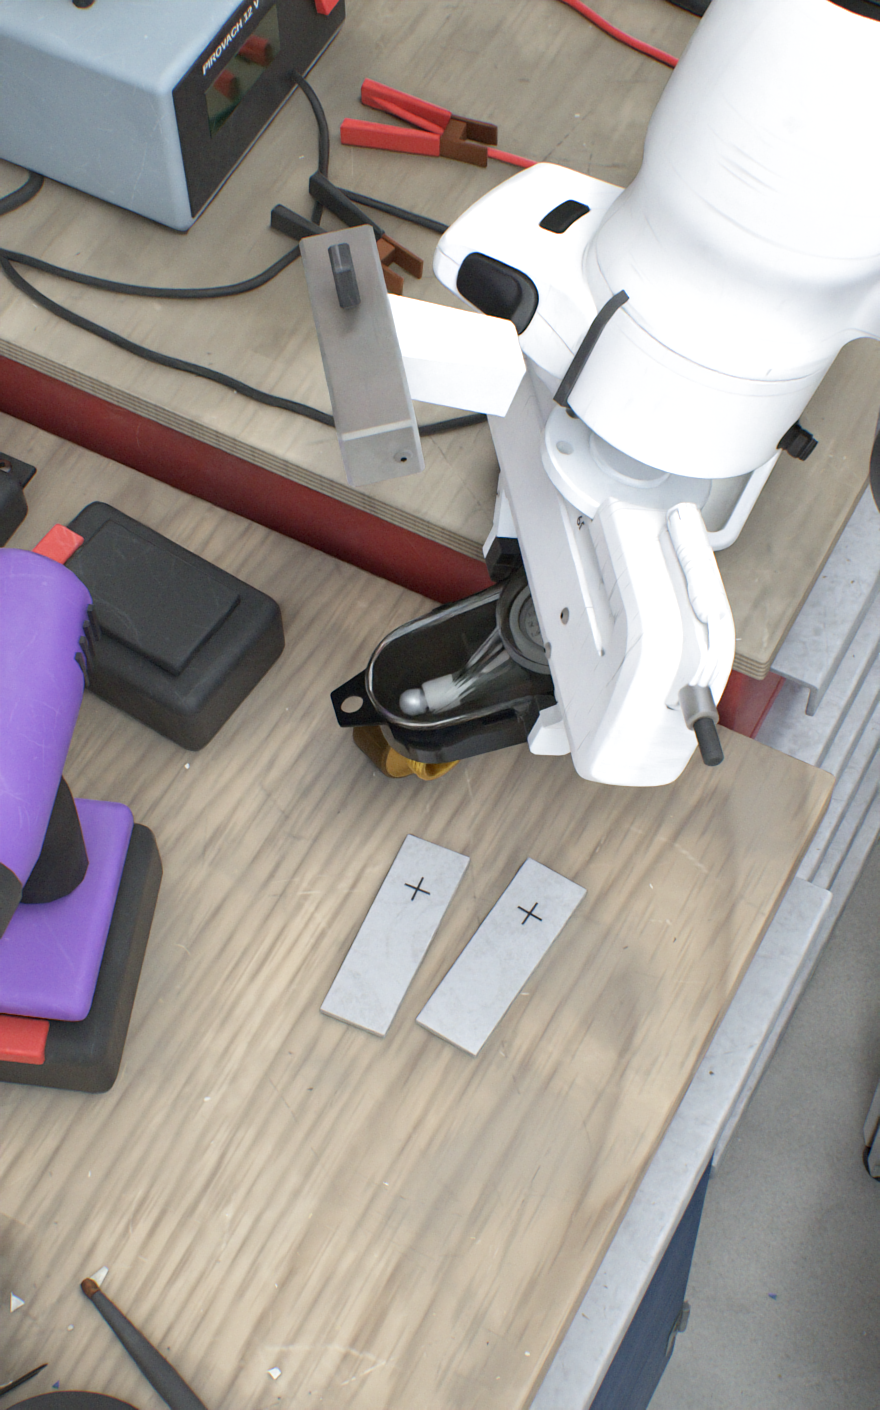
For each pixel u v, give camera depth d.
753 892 1.024
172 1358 0.926
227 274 1.119
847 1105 1.871
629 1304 0.978
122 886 0.985
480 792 1.052
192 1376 0.922
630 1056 0.986
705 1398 1.757
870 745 1.408
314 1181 0.961
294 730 1.071
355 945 1.011
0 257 1.117
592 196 0.806
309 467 1.061
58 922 0.950
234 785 1.057
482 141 1.156
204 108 1.082
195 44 1.057
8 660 0.839
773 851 1.034
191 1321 0.933
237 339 1.098
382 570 1.131
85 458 1.152
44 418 1.177
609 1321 0.974
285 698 1.080
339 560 1.119
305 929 1.019
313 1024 0.997
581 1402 0.958
